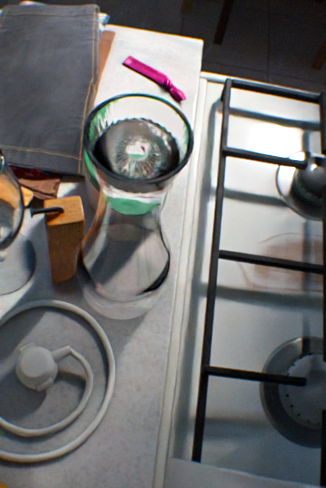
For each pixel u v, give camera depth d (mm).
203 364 504
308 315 575
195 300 568
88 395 460
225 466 501
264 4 1999
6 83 576
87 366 465
